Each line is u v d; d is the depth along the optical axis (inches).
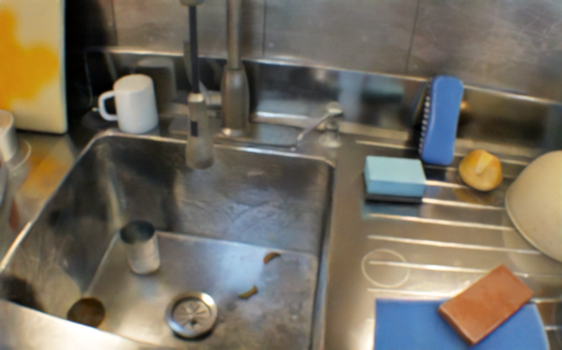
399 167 27.63
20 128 32.00
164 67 33.01
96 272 33.74
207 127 26.30
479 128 32.11
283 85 32.58
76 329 19.09
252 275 34.75
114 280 33.37
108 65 33.52
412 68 30.96
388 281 22.53
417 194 27.08
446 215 26.68
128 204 36.59
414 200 27.25
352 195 27.90
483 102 30.77
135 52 32.55
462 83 28.46
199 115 25.42
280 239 36.30
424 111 32.06
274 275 34.84
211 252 36.45
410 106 32.01
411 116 32.49
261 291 33.53
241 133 31.91
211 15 30.75
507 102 30.39
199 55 32.09
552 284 22.05
